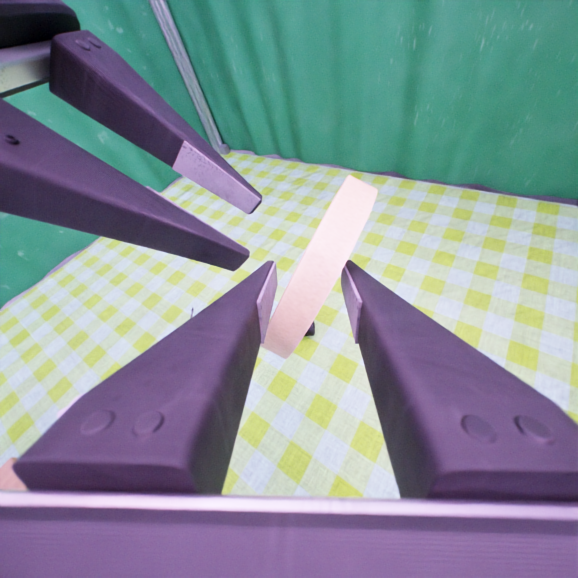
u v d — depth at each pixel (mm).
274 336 119
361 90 562
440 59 460
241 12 583
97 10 573
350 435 339
